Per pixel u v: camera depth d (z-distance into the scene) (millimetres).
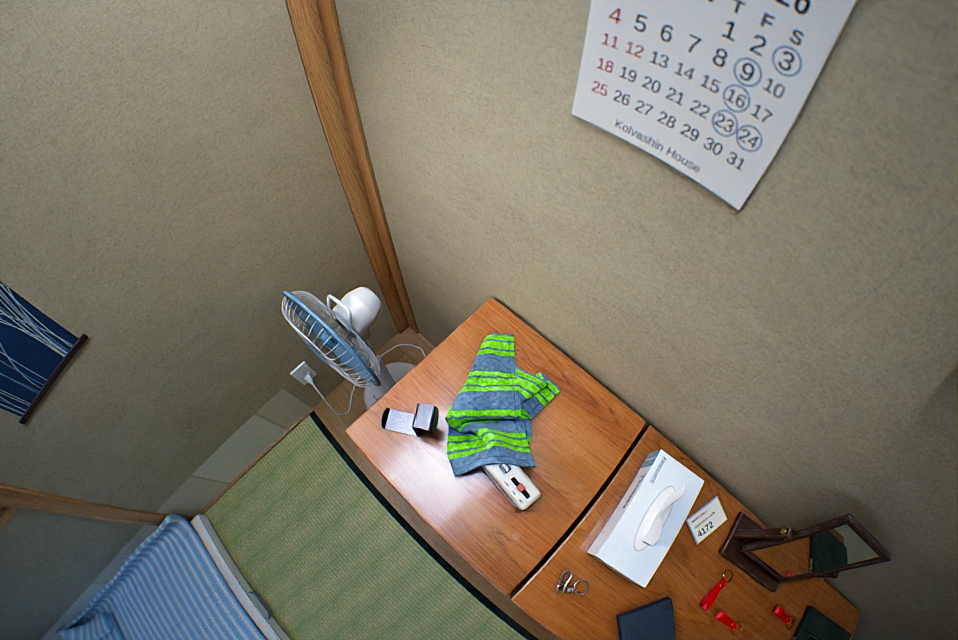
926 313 133
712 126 232
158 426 751
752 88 180
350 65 550
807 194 198
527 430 606
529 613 456
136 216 453
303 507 1189
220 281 714
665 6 181
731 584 436
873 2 64
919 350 149
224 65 418
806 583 393
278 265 836
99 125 295
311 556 1091
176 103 394
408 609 1006
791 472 384
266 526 1136
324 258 955
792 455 368
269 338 965
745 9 136
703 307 377
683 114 246
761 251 272
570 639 426
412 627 969
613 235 421
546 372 678
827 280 222
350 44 501
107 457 611
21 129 180
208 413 909
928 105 71
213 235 631
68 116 237
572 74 302
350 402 1410
